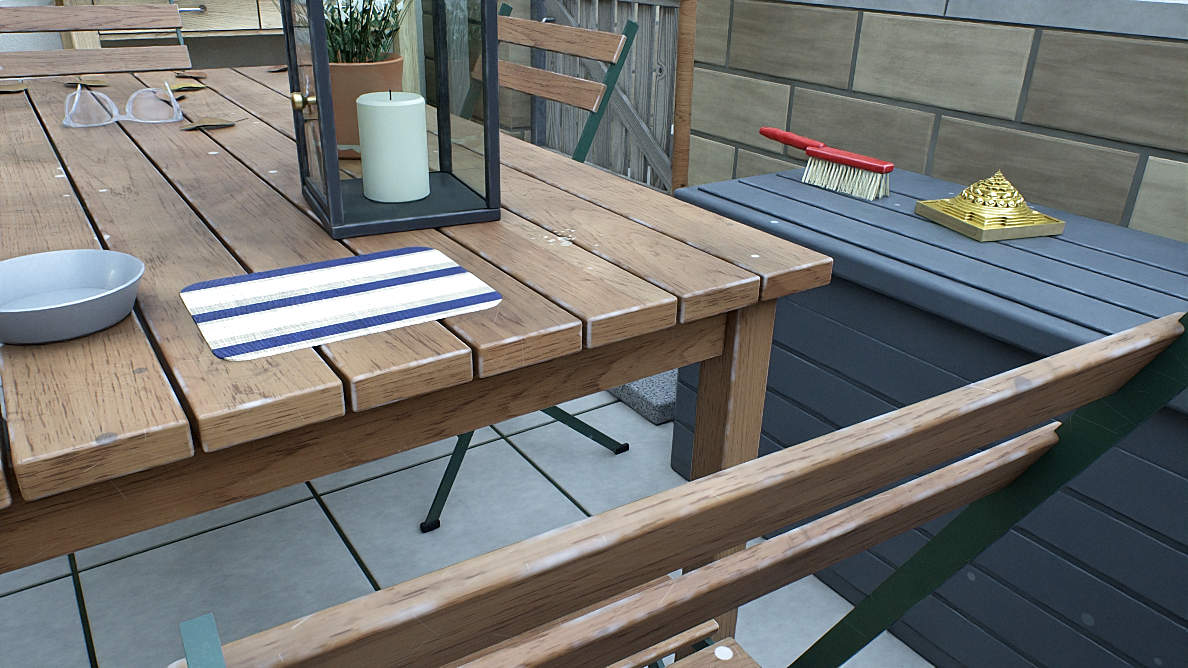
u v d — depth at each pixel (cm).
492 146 75.3
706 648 67.9
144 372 50.0
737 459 78.8
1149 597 98.4
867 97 178.7
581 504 162.0
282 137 107.5
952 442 32.6
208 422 46.1
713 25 210.6
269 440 53.2
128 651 126.4
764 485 25.7
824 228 128.9
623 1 253.5
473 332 56.2
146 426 44.7
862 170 146.1
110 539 49.8
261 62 316.4
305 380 49.7
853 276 121.2
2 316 50.7
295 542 149.8
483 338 55.4
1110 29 137.6
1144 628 99.7
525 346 56.4
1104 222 137.6
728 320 73.1
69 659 124.8
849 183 146.9
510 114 302.2
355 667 21.1
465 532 153.5
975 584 117.8
